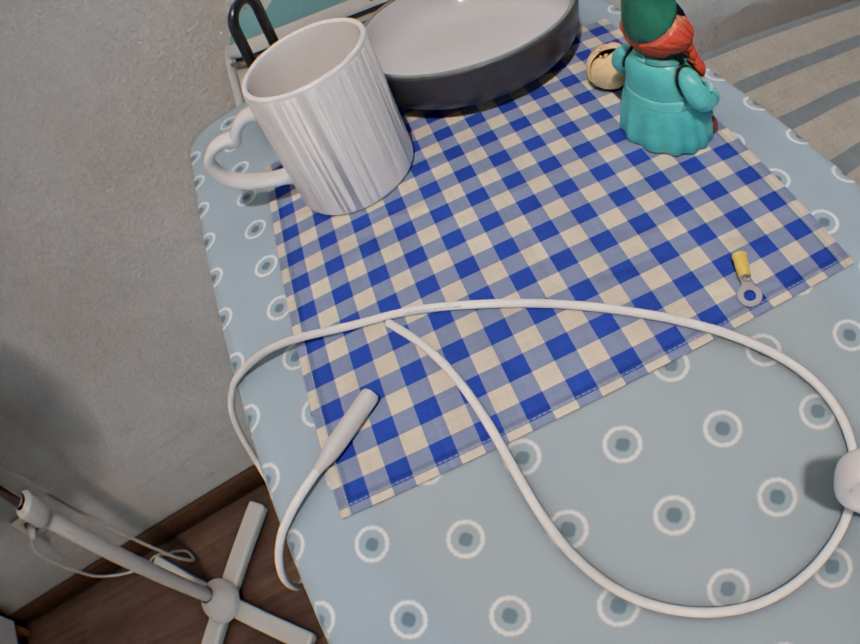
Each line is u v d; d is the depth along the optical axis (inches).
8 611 41.50
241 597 44.72
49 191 25.19
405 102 16.46
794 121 34.19
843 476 7.95
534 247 14.01
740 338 11.84
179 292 34.61
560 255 13.77
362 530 11.03
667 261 13.26
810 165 14.23
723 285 12.73
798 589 9.31
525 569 10.26
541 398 11.98
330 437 11.80
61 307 29.73
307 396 12.83
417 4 19.42
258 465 14.80
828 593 9.16
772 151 14.64
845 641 8.64
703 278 12.90
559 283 13.37
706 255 13.20
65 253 27.98
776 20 45.32
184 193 30.74
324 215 15.75
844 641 8.65
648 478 10.84
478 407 11.87
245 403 13.05
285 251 15.29
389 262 14.45
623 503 10.67
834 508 9.94
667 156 14.96
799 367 11.31
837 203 13.49
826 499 10.06
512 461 11.21
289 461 12.03
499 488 11.15
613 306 12.64
